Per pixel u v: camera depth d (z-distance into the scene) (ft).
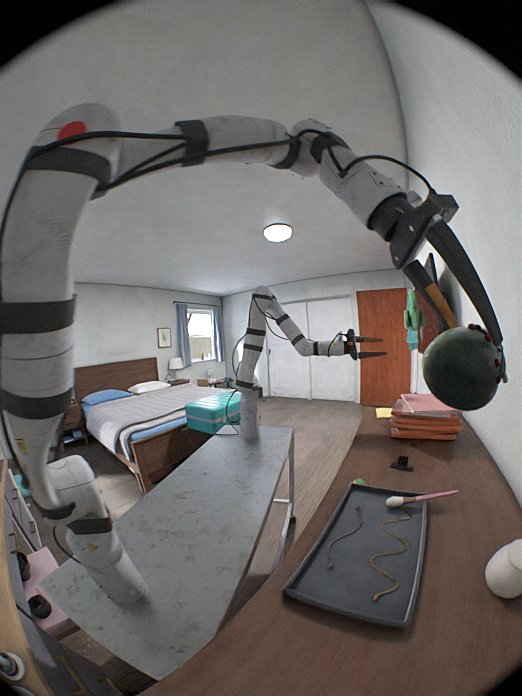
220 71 1.089
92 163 0.307
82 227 4.505
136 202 4.256
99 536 0.752
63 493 0.649
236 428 4.160
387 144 2.365
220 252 8.712
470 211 1.223
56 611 0.742
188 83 1.238
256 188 4.490
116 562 0.778
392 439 2.125
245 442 3.513
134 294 11.530
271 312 3.423
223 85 1.384
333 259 9.902
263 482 2.375
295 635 0.462
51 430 0.551
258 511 1.881
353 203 0.671
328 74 1.054
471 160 0.714
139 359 11.895
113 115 0.248
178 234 6.588
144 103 1.423
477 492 0.942
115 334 10.764
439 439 1.867
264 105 1.870
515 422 0.942
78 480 0.738
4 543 0.730
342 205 5.125
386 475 1.523
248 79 1.290
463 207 1.344
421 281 0.736
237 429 4.106
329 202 5.045
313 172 0.808
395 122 1.707
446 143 0.926
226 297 17.471
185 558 1.294
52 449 7.464
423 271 0.728
